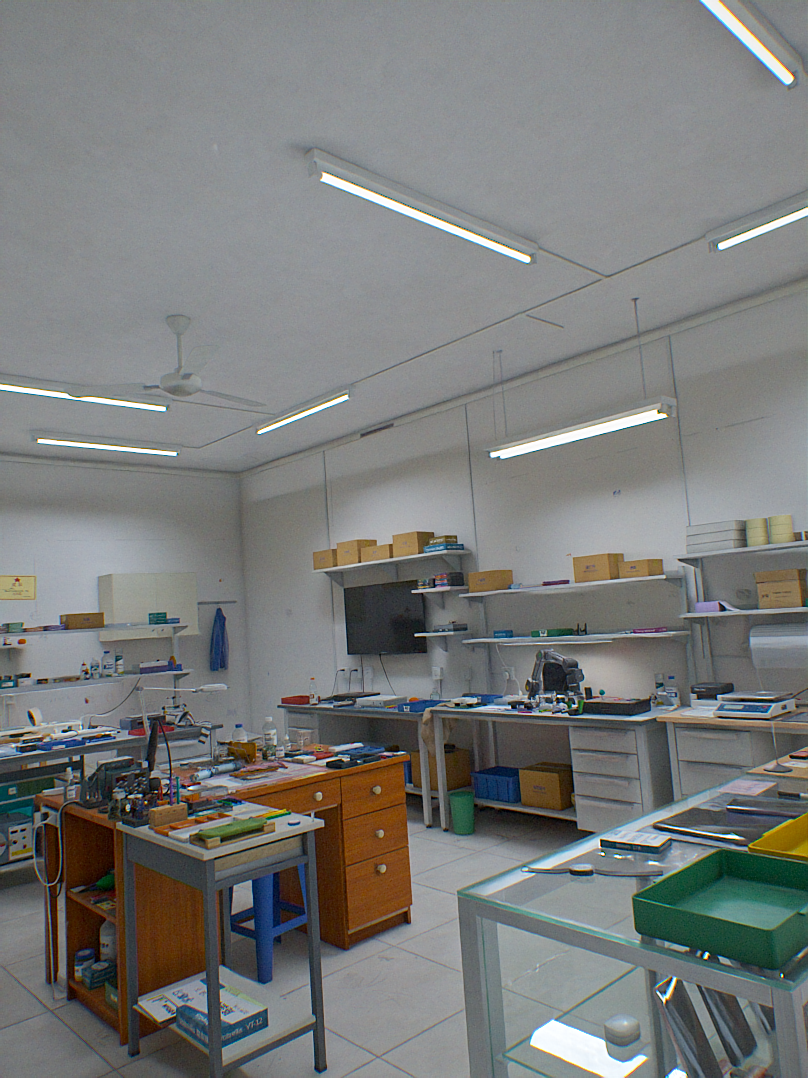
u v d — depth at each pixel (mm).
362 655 6687
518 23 2199
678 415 4617
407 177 2930
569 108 2590
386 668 6457
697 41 2319
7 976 3327
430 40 2241
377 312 4198
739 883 1265
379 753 3765
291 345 4604
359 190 2848
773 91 2574
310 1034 2687
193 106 2453
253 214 3117
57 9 2040
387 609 6335
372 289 3901
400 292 3960
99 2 2027
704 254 3763
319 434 6815
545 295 4125
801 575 3911
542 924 1203
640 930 1103
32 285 3603
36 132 2526
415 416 6245
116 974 3031
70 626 4927
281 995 2986
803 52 2397
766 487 4233
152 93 2381
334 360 4919
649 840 1484
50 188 2843
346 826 3406
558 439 4545
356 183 2874
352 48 2251
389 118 2577
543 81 2448
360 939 3440
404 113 2557
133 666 5274
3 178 2762
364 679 6660
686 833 1552
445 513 6003
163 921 2841
